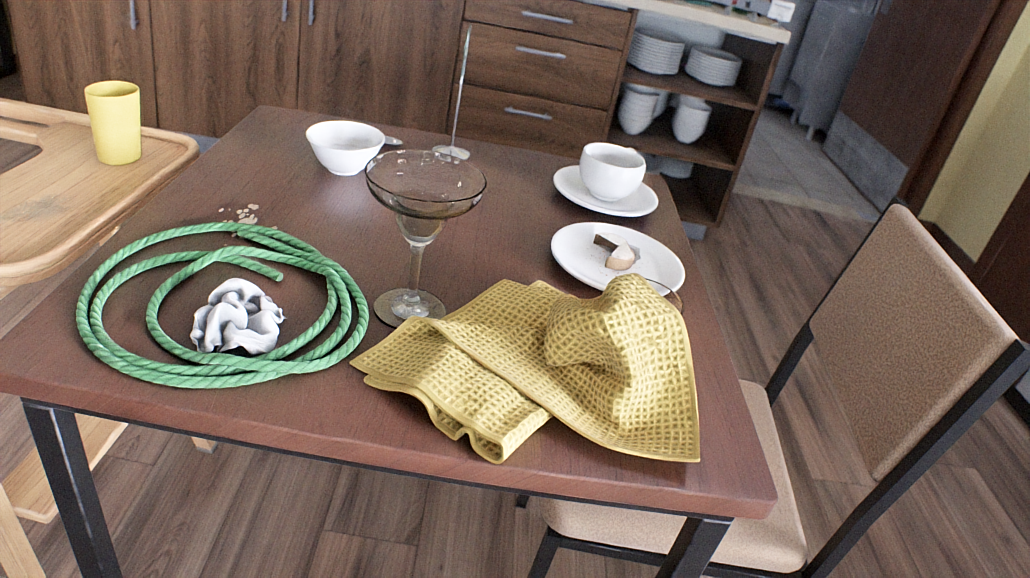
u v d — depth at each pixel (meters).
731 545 0.875
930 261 0.838
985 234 2.901
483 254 0.810
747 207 3.121
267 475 1.375
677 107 2.527
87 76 2.341
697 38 2.825
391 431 0.546
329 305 0.655
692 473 0.567
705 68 2.468
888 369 0.847
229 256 0.693
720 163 2.464
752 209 3.113
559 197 0.988
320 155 0.889
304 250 0.737
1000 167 2.863
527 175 1.034
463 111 2.391
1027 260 2.085
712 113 2.836
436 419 0.561
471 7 2.194
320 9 2.206
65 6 2.204
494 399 0.567
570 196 0.949
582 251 0.841
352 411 0.556
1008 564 1.522
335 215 0.825
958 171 3.132
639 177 0.955
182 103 2.394
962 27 2.922
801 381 2.019
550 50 2.264
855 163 3.733
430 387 0.565
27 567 0.878
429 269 0.761
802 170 3.779
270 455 1.421
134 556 1.155
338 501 1.358
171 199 0.786
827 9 4.063
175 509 1.257
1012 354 0.669
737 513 0.561
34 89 2.370
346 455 0.537
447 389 0.569
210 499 1.294
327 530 1.295
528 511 1.431
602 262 0.827
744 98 2.399
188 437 1.412
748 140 2.407
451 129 2.429
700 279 0.859
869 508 0.800
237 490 1.327
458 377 0.583
